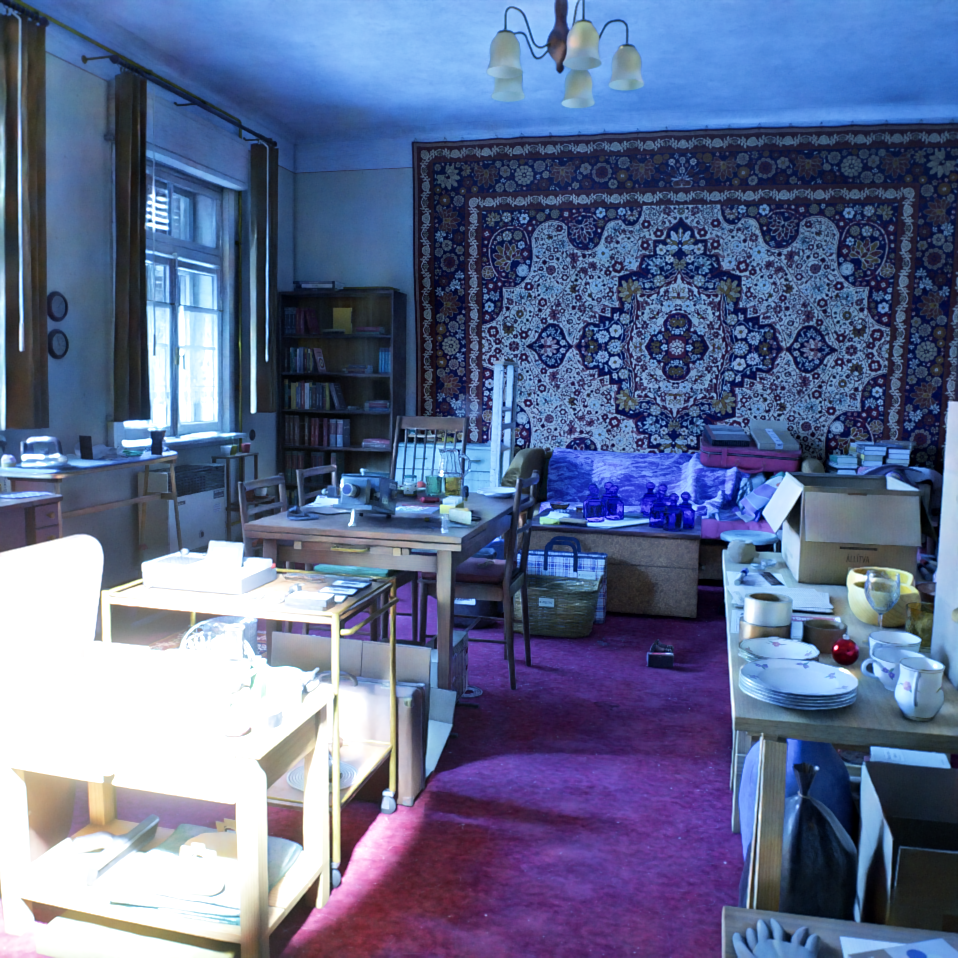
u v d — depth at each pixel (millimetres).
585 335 6680
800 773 1930
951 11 4415
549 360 6767
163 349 5661
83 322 4799
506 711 3547
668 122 6413
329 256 7133
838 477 2723
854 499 2351
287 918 2140
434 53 5259
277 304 6968
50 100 4458
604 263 6604
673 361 6537
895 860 2176
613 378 6660
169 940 1966
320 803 2156
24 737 1954
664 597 4934
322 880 2178
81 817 2603
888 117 6057
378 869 2373
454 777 2945
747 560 2656
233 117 6113
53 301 4546
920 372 6139
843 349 6260
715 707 3617
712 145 6346
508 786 2885
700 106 6173
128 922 2026
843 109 6091
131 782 1894
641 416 6640
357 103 6261
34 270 4056
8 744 1967
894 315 6146
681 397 6547
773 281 6326
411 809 2716
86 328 4825
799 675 1553
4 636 2001
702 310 6461
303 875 2115
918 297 6100
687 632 4711
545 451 6832
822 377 6307
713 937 2088
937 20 4537
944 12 4432
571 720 3462
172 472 4952
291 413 7181
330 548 3183
